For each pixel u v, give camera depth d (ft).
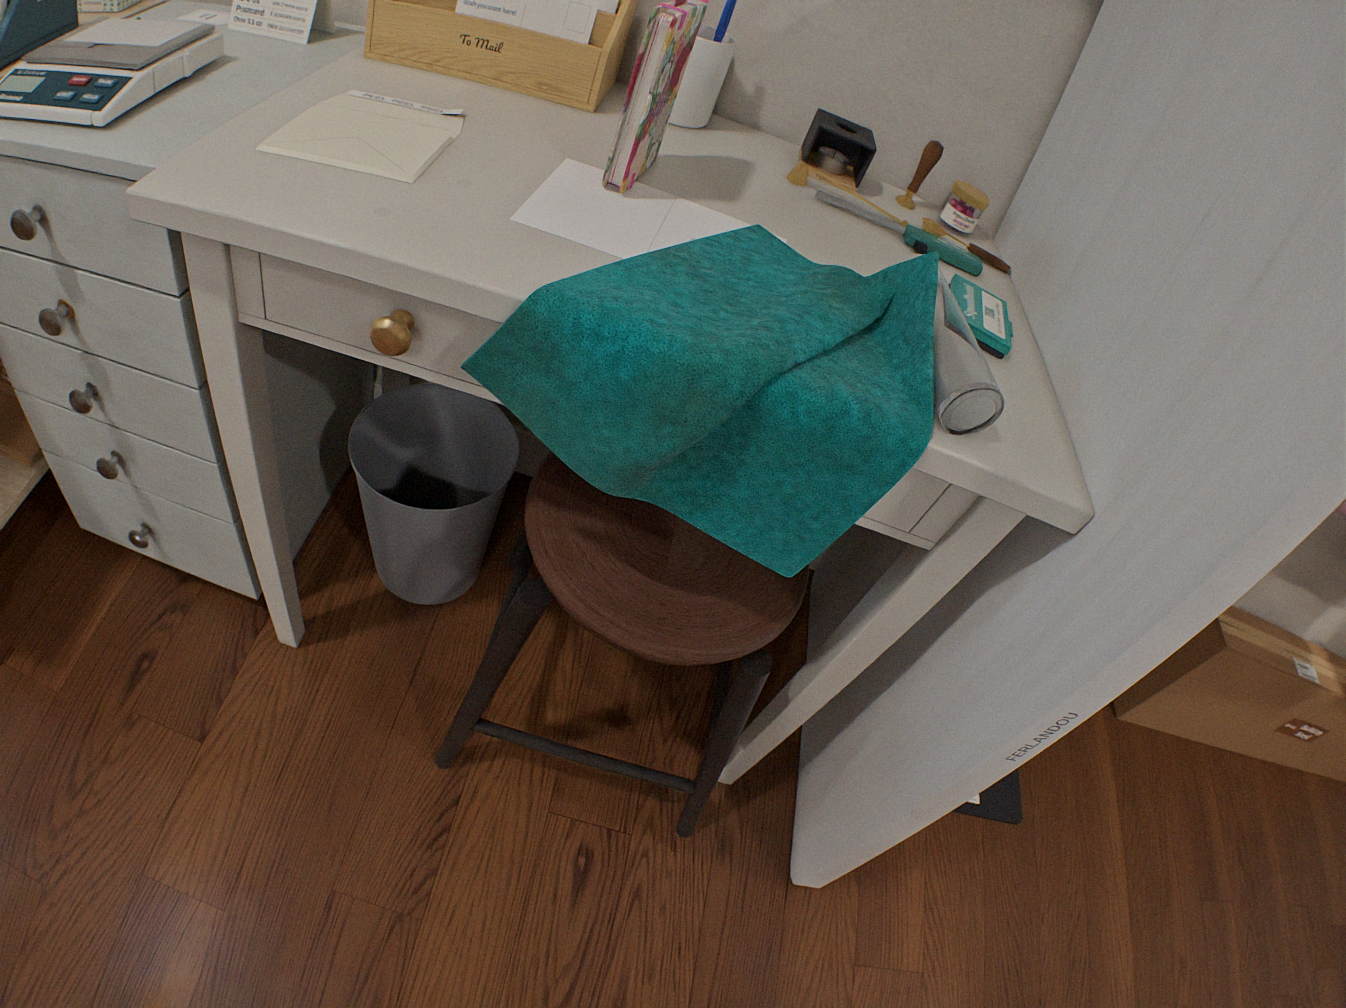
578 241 1.719
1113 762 4.345
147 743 2.815
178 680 3.042
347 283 1.677
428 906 2.816
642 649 2.246
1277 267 1.104
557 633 3.838
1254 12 1.117
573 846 3.168
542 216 1.751
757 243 1.946
